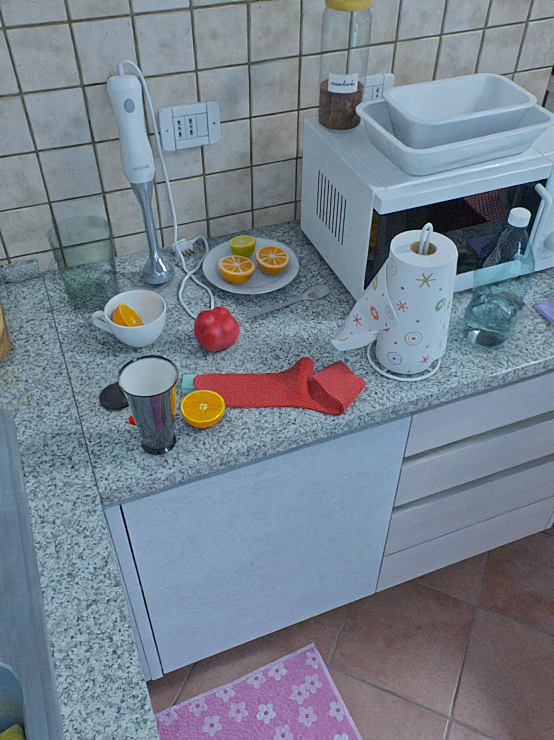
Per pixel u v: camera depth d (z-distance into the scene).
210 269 1.419
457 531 1.646
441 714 1.650
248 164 1.452
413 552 1.632
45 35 1.156
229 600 1.451
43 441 1.109
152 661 1.499
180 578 1.321
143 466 1.074
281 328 1.313
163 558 1.255
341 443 1.226
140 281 1.415
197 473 1.096
